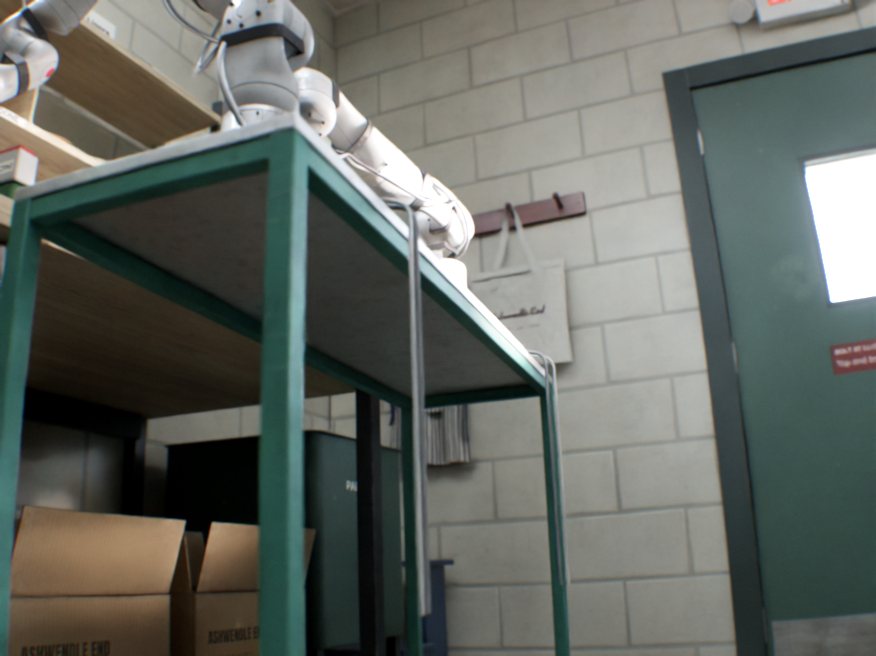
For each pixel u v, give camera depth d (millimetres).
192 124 2092
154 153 704
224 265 948
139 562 1132
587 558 2411
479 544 2566
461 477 2652
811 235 2379
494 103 2982
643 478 2405
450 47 3139
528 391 1639
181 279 986
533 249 2760
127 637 1097
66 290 1073
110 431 1833
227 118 903
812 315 2319
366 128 1357
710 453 2341
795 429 2258
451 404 1691
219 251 906
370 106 3228
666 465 2386
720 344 2398
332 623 1755
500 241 2757
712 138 2594
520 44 3004
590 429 2515
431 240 1572
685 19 2740
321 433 1852
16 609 933
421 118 3105
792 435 2258
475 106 3014
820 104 2465
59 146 1558
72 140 1952
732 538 2238
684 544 2302
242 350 1404
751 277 2427
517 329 2641
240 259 932
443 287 1006
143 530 1134
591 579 2389
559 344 2572
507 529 2541
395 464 2167
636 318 2546
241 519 1859
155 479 2057
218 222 830
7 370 696
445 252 2901
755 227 2460
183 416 2201
